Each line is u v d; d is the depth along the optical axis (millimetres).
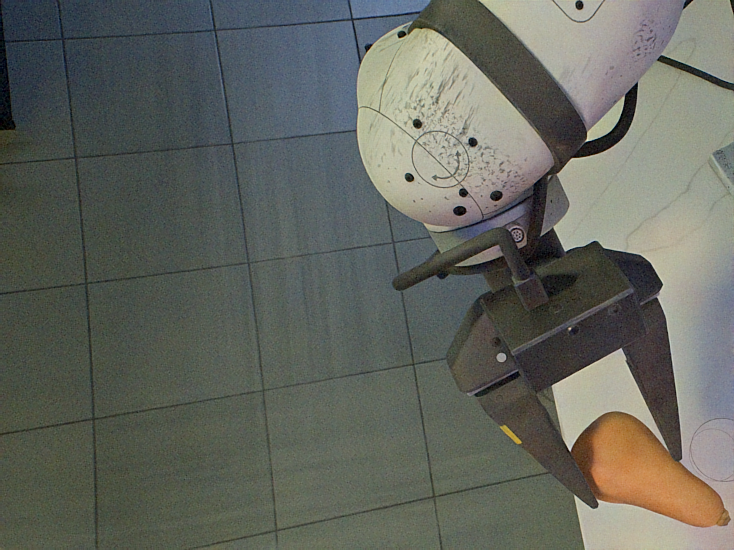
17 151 1855
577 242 840
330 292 1799
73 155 1861
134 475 1652
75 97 1906
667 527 751
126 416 1688
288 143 1907
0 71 1886
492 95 345
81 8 1977
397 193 363
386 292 1807
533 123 344
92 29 1962
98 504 1631
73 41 1949
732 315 824
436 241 439
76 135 1877
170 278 1786
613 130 441
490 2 332
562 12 335
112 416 1686
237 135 1905
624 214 853
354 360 1753
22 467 1646
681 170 874
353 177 1891
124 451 1666
